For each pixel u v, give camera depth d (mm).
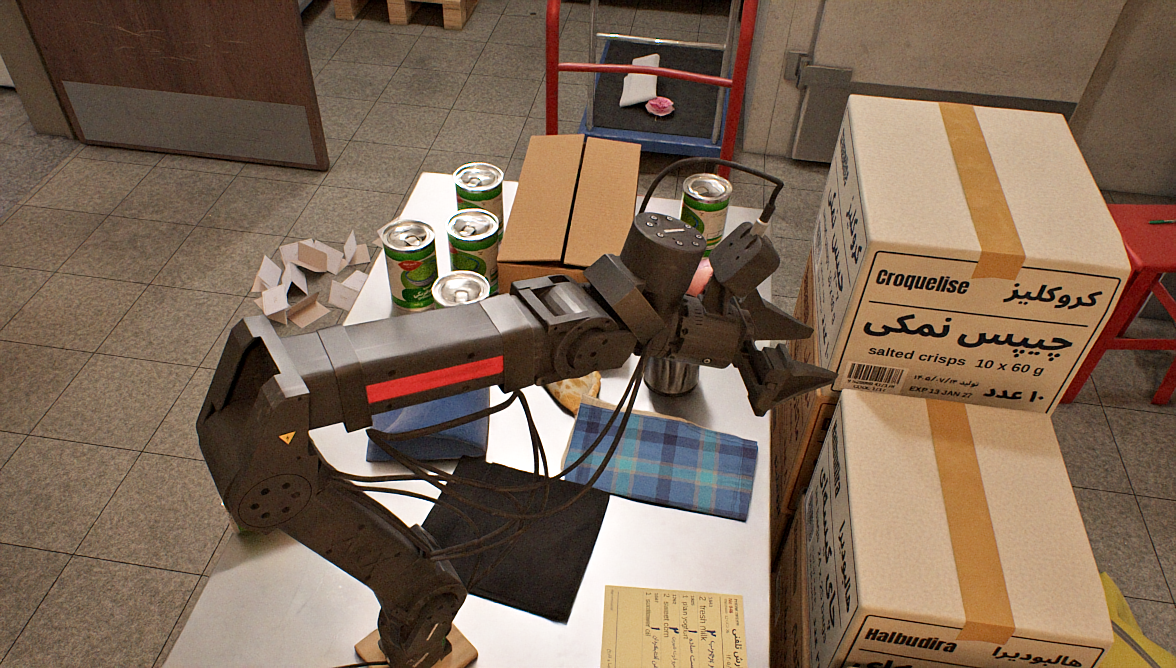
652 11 4091
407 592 764
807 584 1177
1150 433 2275
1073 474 2171
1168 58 2756
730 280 699
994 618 887
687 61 3357
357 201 2934
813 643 1093
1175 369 2268
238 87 2871
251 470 552
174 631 1815
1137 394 2375
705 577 959
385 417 1095
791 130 3124
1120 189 3082
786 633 1242
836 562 1019
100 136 3097
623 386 1163
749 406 1142
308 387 557
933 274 1023
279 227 2820
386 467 1056
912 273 1026
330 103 3401
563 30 3921
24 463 2116
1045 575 925
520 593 934
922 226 1027
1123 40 2741
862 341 1108
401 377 596
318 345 581
